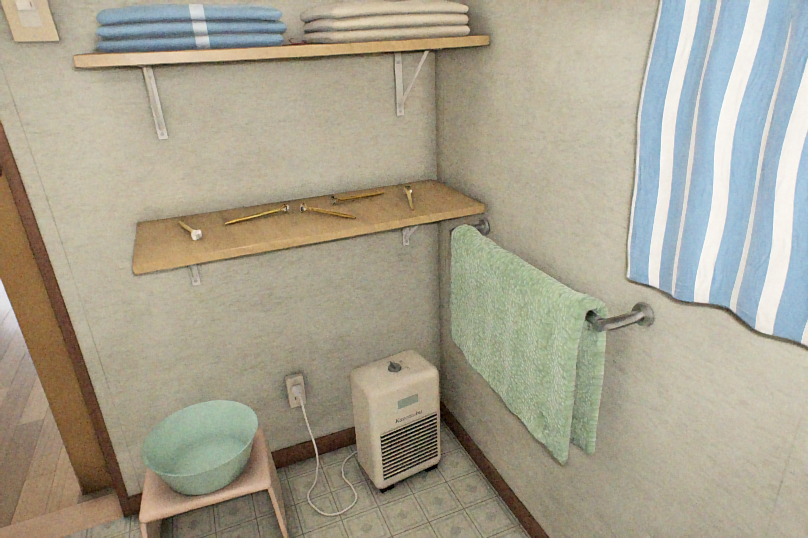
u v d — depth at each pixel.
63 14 1.015
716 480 0.773
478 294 1.106
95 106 1.084
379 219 1.131
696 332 0.752
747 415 0.706
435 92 1.341
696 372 0.766
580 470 1.078
